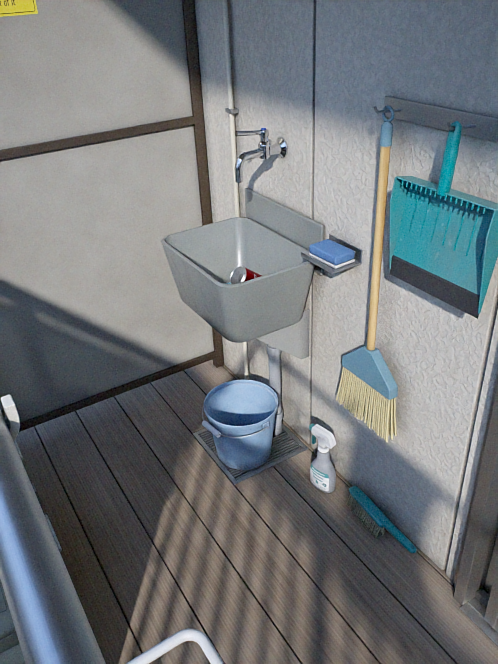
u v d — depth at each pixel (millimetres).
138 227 2053
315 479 1893
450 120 1139
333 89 1408
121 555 1731
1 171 1749
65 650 255
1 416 405
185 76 1913
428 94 1177
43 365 2091
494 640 1464
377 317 1533
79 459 2078
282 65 1546
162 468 2021
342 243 1557
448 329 1329
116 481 1997
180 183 2065
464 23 1062
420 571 1639
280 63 1551
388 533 1750
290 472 1976
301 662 1449
